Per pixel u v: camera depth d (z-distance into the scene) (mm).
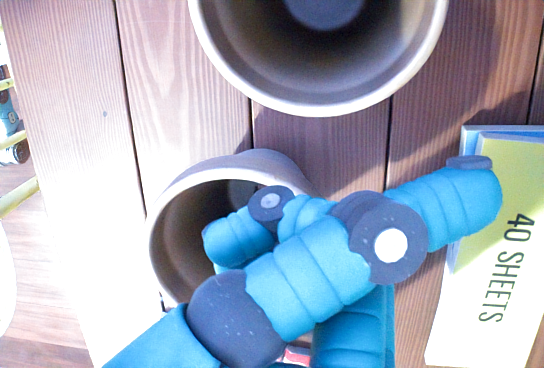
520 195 284
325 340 80
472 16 264
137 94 321
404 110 297
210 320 72
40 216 1327
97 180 359
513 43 267
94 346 449
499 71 276
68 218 380
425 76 285
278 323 72
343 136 312
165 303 405
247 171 226
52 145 351
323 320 76
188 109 320
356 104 202
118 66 314
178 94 317
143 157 343
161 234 267
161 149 338
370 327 80
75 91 327
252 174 226
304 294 72
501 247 303
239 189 335
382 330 82
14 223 1357
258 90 208
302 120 312
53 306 1492
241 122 319
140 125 332
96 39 307
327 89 221
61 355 1606
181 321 74
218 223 110
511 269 309
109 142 342
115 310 420
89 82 323
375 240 72
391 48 213
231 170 227
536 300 318
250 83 208
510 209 290
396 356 392
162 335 74
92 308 424
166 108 323
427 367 393
